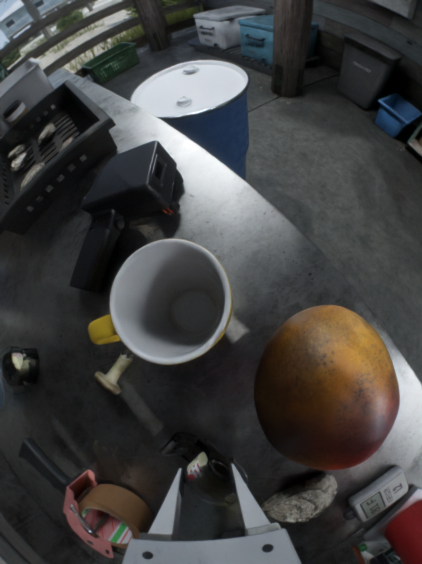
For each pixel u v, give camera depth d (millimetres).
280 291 251
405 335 958
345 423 116
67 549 172
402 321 974
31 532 152
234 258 265
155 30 1449
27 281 304
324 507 166
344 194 1142
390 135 1170
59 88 335
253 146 1273
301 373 136
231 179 285
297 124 1274
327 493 176
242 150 776
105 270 269
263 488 208
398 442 192
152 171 220
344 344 133
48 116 380
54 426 255
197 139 630
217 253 268
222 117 568
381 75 846
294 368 141
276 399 143
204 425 234
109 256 269
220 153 717
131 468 232
